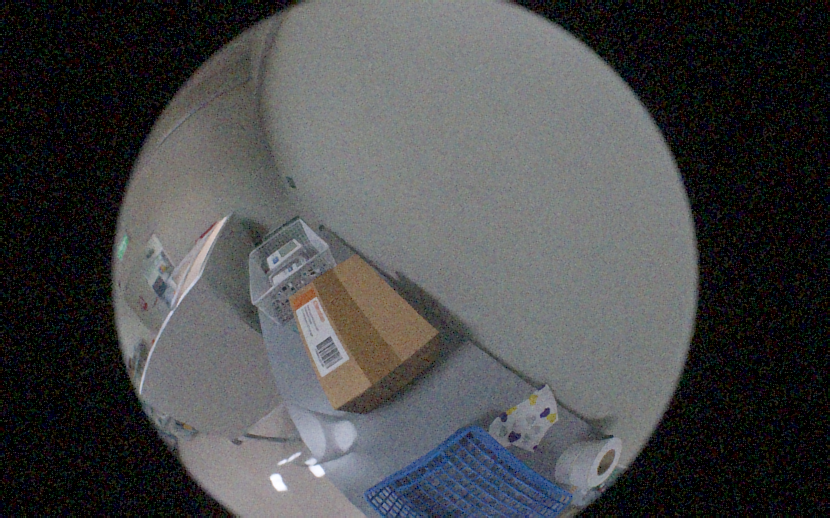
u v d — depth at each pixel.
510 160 0.120
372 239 0.465
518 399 0.221
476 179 0.160
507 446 0.168
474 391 0.252
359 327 0.250
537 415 0.186
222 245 0.568
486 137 0.121
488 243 0.199
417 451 0.195
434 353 0.273
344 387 0.191
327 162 0.392
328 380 0.198
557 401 0.224
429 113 0.140
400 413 0.245
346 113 0.220
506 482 0.114
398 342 0.227
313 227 1.196
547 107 0.062
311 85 0.211
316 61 0.145
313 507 0.505
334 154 0.340
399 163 0.225
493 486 0.116
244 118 0.706
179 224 0.669
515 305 0.217
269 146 1.066
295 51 0.126
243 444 0.898
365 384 0.192
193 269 0.869
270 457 0.889
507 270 0.198
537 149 0.094
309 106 0.273
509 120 0.094
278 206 1.451
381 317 0.257
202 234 0.932
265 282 0.516
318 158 0.419
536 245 0.149
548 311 0.174
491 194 0.158
